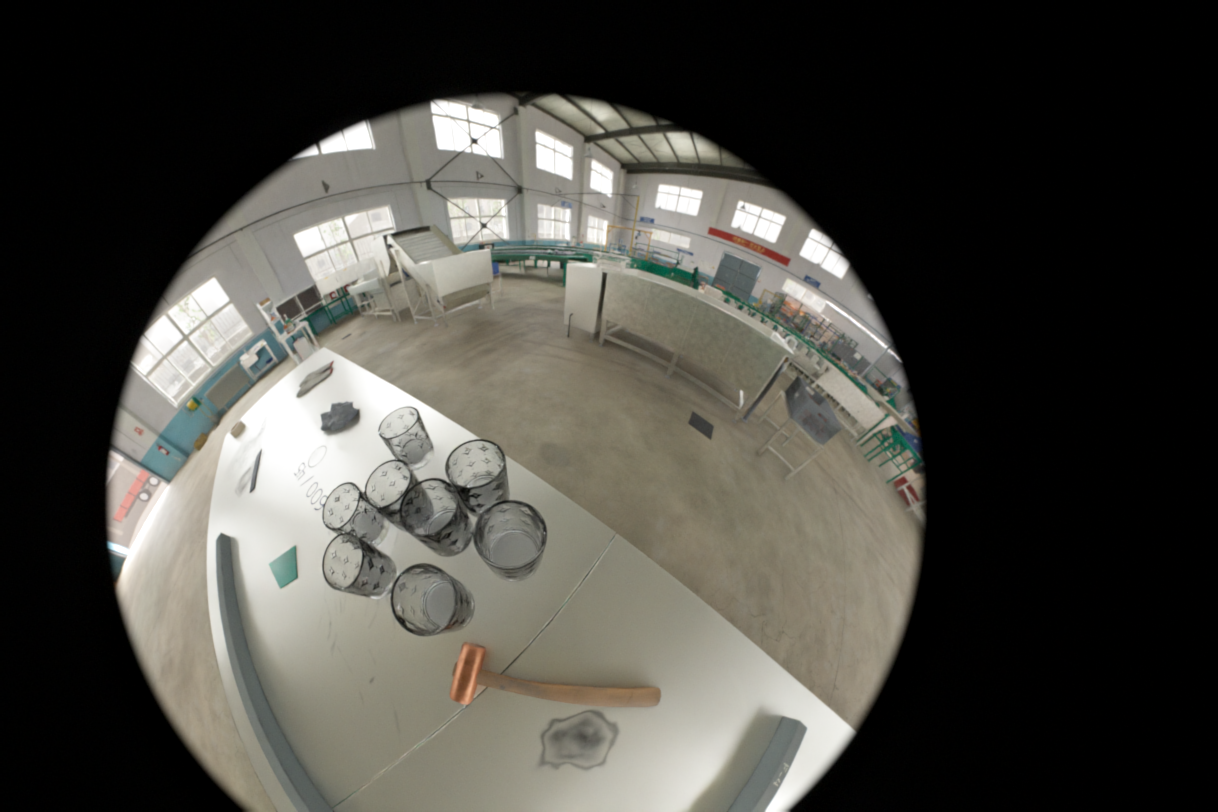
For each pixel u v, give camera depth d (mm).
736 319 937
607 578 321
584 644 279
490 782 177
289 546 364
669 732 191
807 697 137
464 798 160
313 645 270
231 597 279
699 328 1254
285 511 409
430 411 512
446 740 213
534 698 246
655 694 213
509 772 186
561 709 235
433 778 176
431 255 2057
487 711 238
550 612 305
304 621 290
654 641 268
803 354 1610
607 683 248
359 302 3491
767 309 6124
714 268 8062
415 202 3412
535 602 313
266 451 545
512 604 313
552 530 362
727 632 250
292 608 300
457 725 226
